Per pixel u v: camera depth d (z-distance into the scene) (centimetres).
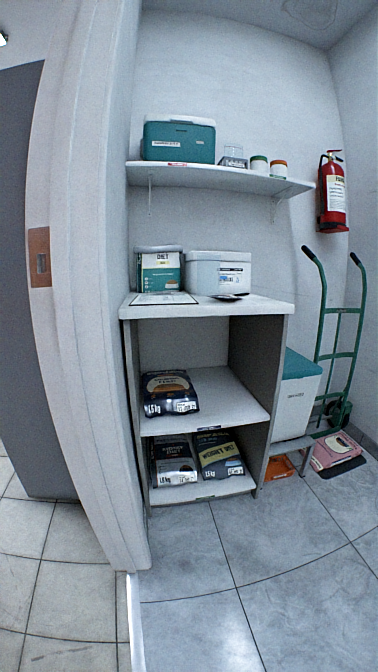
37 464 82.1
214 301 73.8
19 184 56.9
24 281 65.2
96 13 21.3
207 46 81.4
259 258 119.7
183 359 123.7
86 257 35.9
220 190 107.4
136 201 102.3
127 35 40.6
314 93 97.5
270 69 90.1
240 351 109.7
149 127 74.1
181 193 104.8
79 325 38.5
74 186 32.5
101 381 41.7
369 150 92.6
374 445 107.6
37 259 34.7
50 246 33.3
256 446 93.3
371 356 115.7
